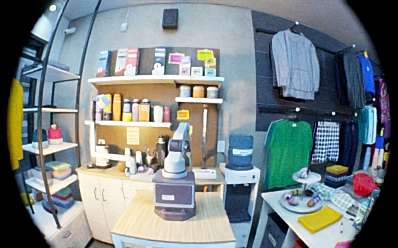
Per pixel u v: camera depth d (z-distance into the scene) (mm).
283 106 1783
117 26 1642
